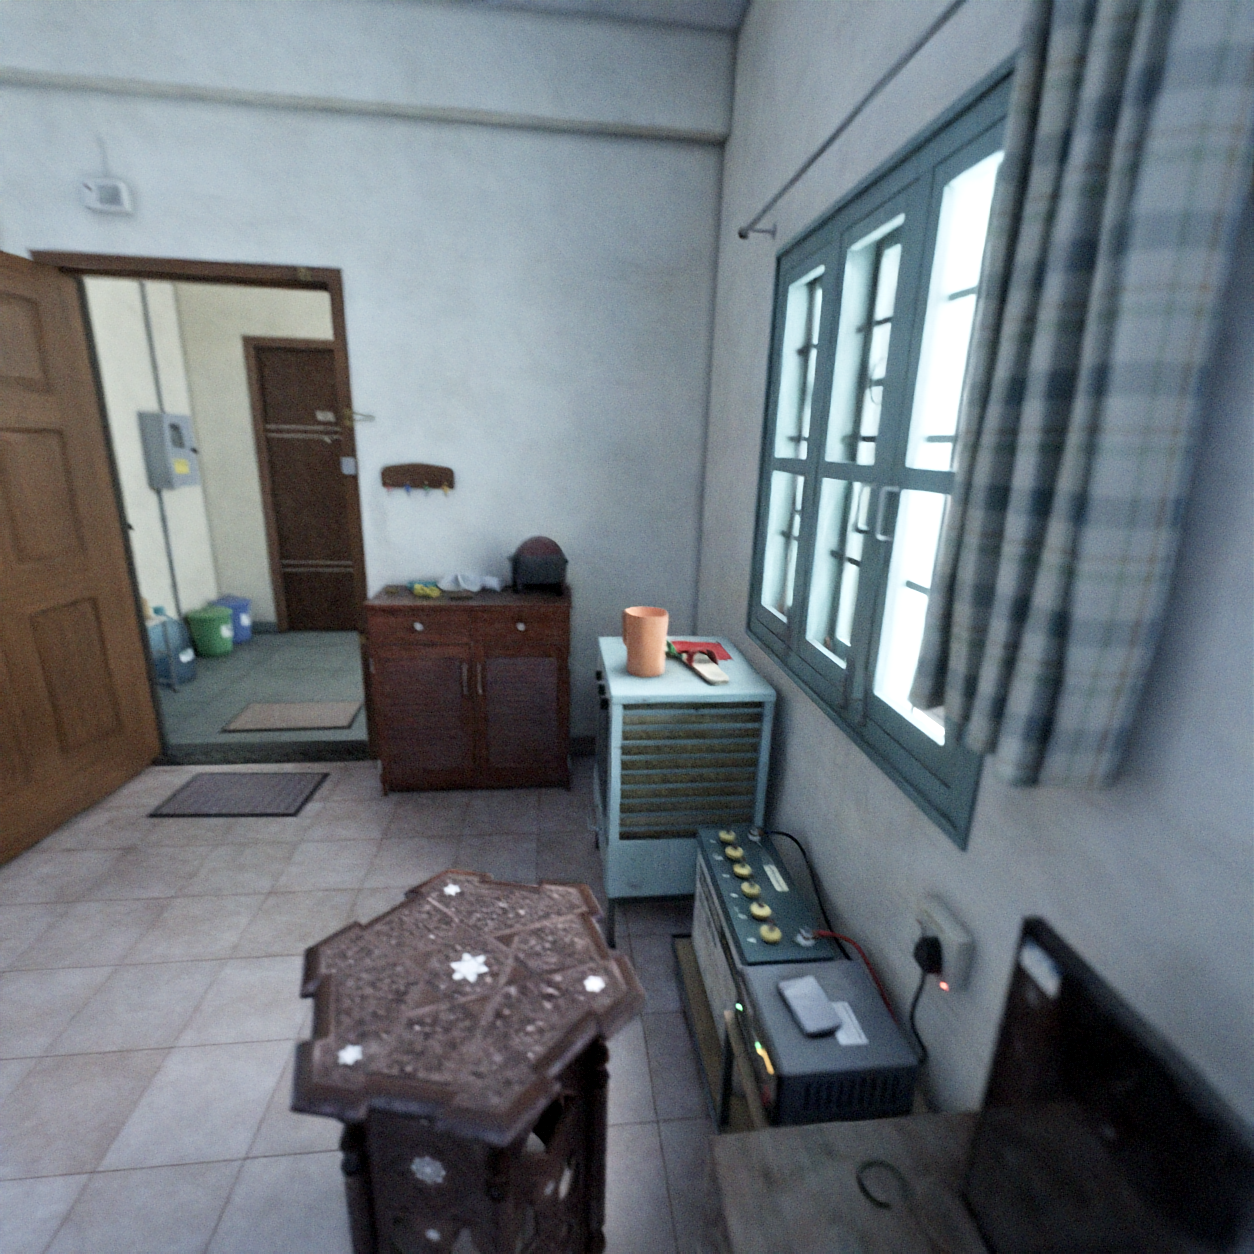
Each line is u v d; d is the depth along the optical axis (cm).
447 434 287.1
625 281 278.3
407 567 300.9
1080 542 70.1
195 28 230.6
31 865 239.3
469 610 271.3
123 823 266.3
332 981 111.3
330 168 255.5
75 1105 155.5
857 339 156.7
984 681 85.6
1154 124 60.5
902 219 136.2
